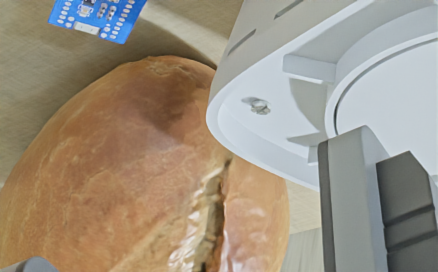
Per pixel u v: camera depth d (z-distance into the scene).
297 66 0.248
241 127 0.283
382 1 0.226
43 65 0.338
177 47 0.319
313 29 0.225
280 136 0.287
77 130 0.299
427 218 0.127
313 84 0.260
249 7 0.263
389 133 0.262
